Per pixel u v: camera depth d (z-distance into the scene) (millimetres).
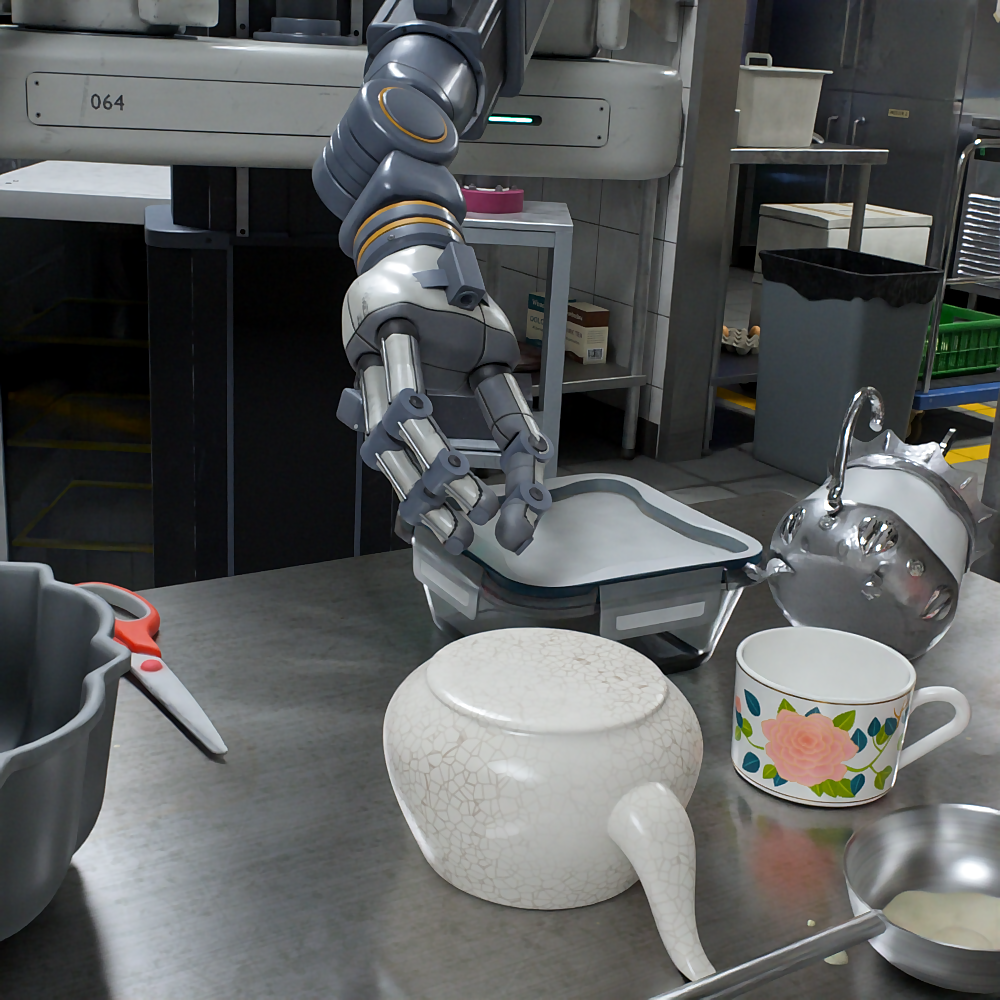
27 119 1058
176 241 1336
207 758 670
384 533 1475
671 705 580
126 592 823
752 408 4728
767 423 4077
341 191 802
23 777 472
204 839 605
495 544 788
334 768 668
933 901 576
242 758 672
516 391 729
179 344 1379
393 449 678
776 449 4062
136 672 736
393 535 1481
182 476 1419
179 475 1420
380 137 777
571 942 551
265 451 1419
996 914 568
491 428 726
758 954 551
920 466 770
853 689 712
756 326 4551
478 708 555
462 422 3354
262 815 626
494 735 546
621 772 543
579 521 833
